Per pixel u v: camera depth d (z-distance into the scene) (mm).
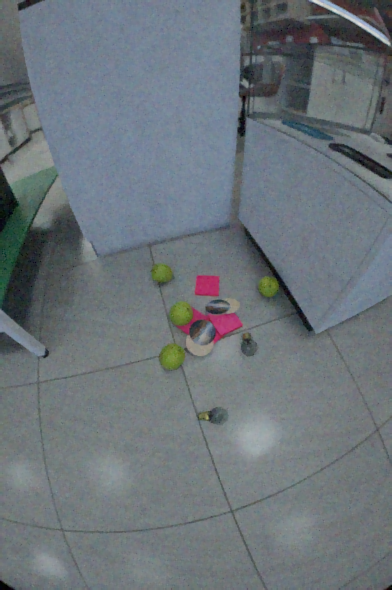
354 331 616
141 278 769
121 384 547
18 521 243
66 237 939
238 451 439
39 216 1092
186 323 611
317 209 436
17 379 529
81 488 361
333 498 326
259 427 473
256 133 548
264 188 620
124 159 585
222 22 312
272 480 385
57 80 330
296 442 439
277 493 363
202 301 706
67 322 662
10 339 614
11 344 603
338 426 448
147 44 334
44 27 189
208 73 440
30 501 301
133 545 274
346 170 320
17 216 697
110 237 788
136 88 429
